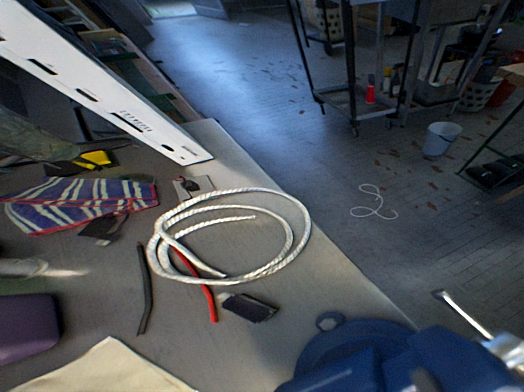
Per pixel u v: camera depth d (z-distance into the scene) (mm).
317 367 159
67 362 183
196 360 184
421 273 1070
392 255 1119
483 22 2909
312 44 2490
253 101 1860
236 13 3013
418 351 126
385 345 166
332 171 1431
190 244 241
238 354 187
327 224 1215
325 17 2002
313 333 196
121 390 170
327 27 2084
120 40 1015
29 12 141
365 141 1595
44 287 215
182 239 245
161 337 193
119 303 208
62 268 226
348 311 206
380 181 1388
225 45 2456
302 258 234
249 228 253
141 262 225
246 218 255
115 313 203
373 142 1590
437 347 121
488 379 61
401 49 2438
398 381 115
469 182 1385
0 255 231
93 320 200
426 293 1019
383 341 168
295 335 195
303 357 172
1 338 161
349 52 979
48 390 160
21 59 158
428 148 1452
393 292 1020
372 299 212
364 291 216
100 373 175
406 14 1058
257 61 2255
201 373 179
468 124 1715
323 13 1975
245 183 289
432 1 909
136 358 183
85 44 1023
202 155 300
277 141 1586
